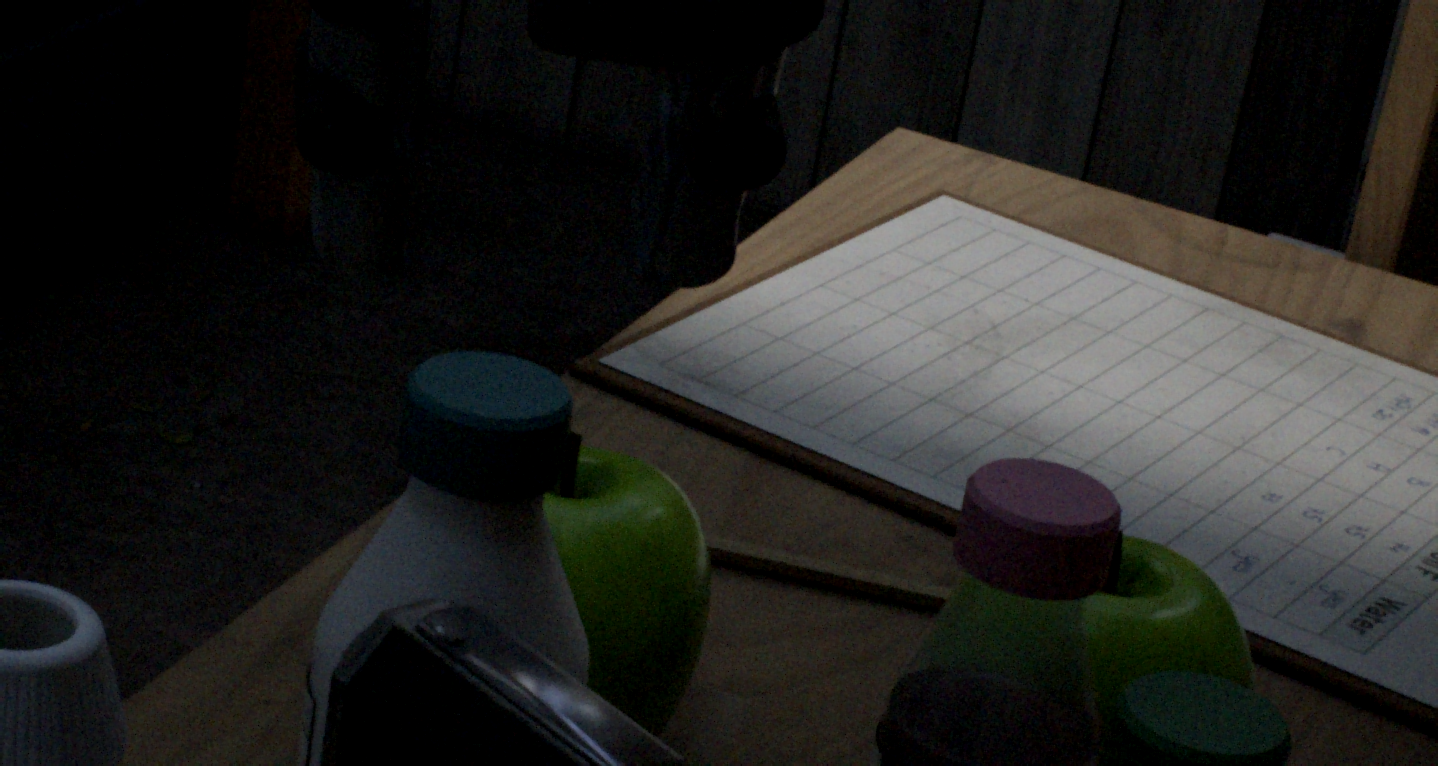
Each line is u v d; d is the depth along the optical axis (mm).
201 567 2731
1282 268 1201
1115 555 791
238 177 3343
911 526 969
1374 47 1349
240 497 2850
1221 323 1132
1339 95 3337
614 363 1026
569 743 590
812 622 908
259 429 2969
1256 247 1215
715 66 339
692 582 788
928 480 987
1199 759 630
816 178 3586
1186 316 1133
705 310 1073
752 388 1025
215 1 3803
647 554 777
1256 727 642
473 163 3618
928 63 3495
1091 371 1079
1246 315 1143
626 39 331
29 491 2800
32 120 3013
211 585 2707
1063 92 3448
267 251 3321
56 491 2807
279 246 3336
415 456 671
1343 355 1124
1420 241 1280
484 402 668
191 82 3700
